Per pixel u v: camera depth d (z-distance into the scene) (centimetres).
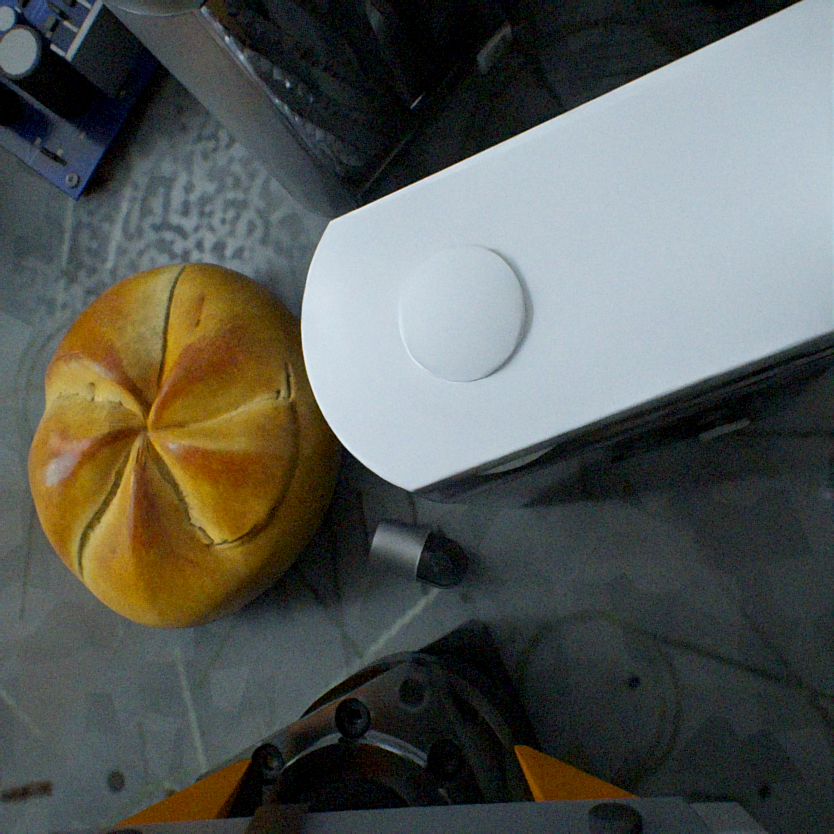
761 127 11.7
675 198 11.9
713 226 11.7
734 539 24.2
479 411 12.2
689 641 24.2
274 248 28.4
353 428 12.6
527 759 15.8
